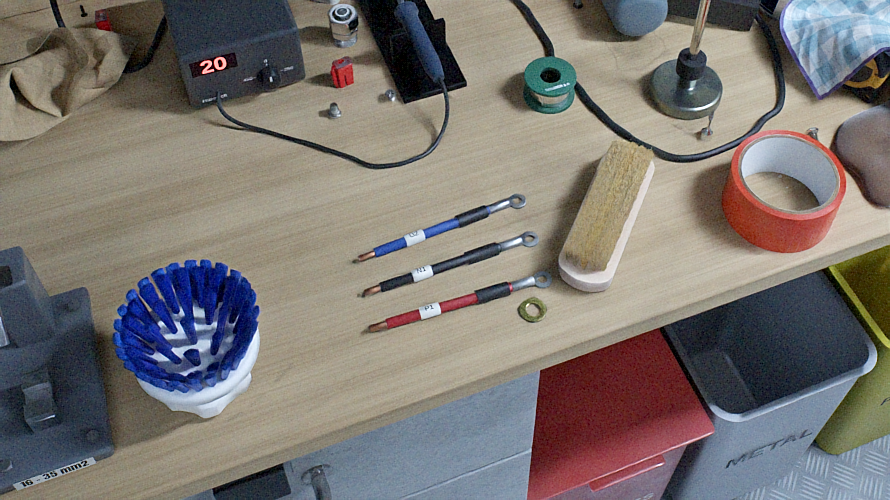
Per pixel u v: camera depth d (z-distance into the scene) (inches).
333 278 37.23
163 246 38.06
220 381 31.99
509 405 39.63
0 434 32.73
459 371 34.88
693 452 60.57
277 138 41.48
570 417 54.30
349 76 43.06
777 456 63.63
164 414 33.79
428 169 40.51
